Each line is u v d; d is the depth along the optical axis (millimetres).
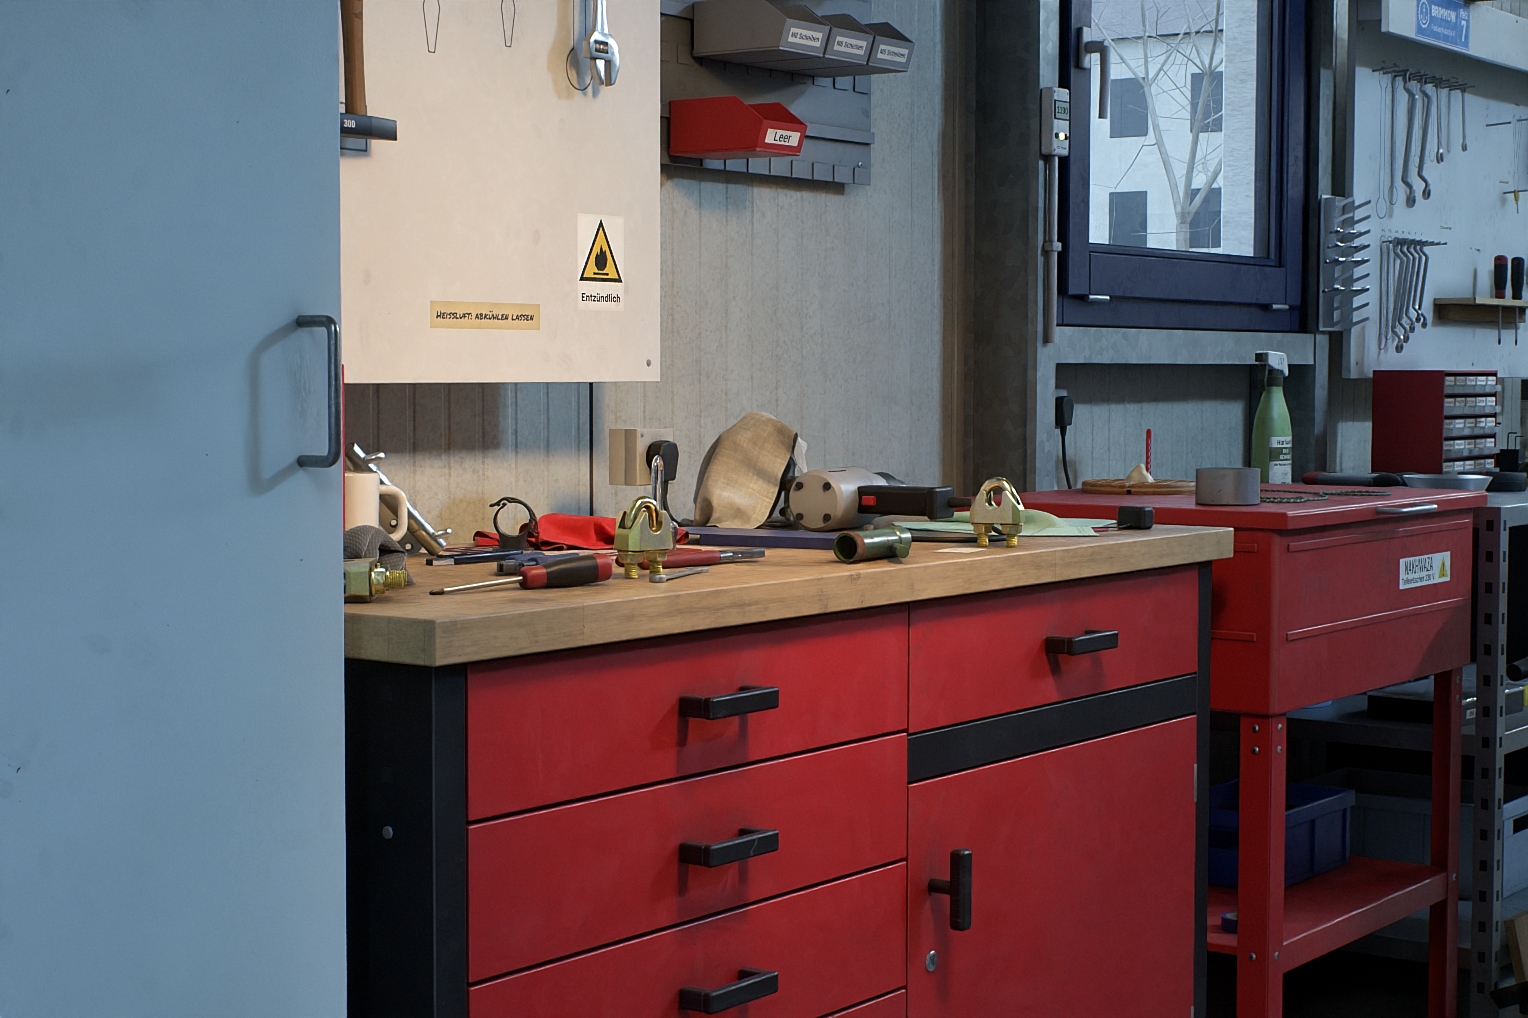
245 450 1897
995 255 4124
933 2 3988
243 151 1884
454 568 2560
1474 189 5467
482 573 2499
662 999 2338
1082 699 2978
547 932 2202
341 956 1999
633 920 2299
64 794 1772
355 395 2988
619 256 3119
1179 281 4431
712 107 3338
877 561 2665
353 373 2757
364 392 3000
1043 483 4051
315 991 1977
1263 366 4265
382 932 2124
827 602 2499
